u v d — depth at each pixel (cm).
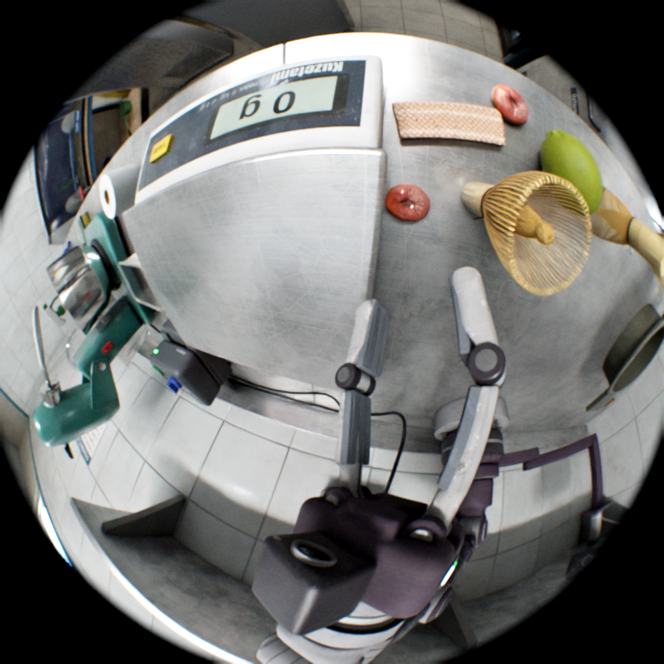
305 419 46.6
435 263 17.2
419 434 42.6
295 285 12.6
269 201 8.9
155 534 15.5
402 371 30.0
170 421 43.7
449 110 6.7
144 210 10.2
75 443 23.8
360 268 10.6
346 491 5.5
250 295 14.3
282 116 7.1
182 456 37.2
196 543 20.9
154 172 9.8
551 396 24.0
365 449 7.0
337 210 8.6
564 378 19.8
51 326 42.7
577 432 27.7
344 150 6.5
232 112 7.1
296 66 5.1
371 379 8.8
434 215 14.1
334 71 5.1
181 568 10.7
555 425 31.6
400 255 17.8
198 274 14.1
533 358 20.1
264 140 7.9
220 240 11.3
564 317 14.0
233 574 17.1
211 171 7.9
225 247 11.7
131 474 28.1
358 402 7.9
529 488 24.7
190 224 10.8
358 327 9.4
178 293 16.8
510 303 16.7
